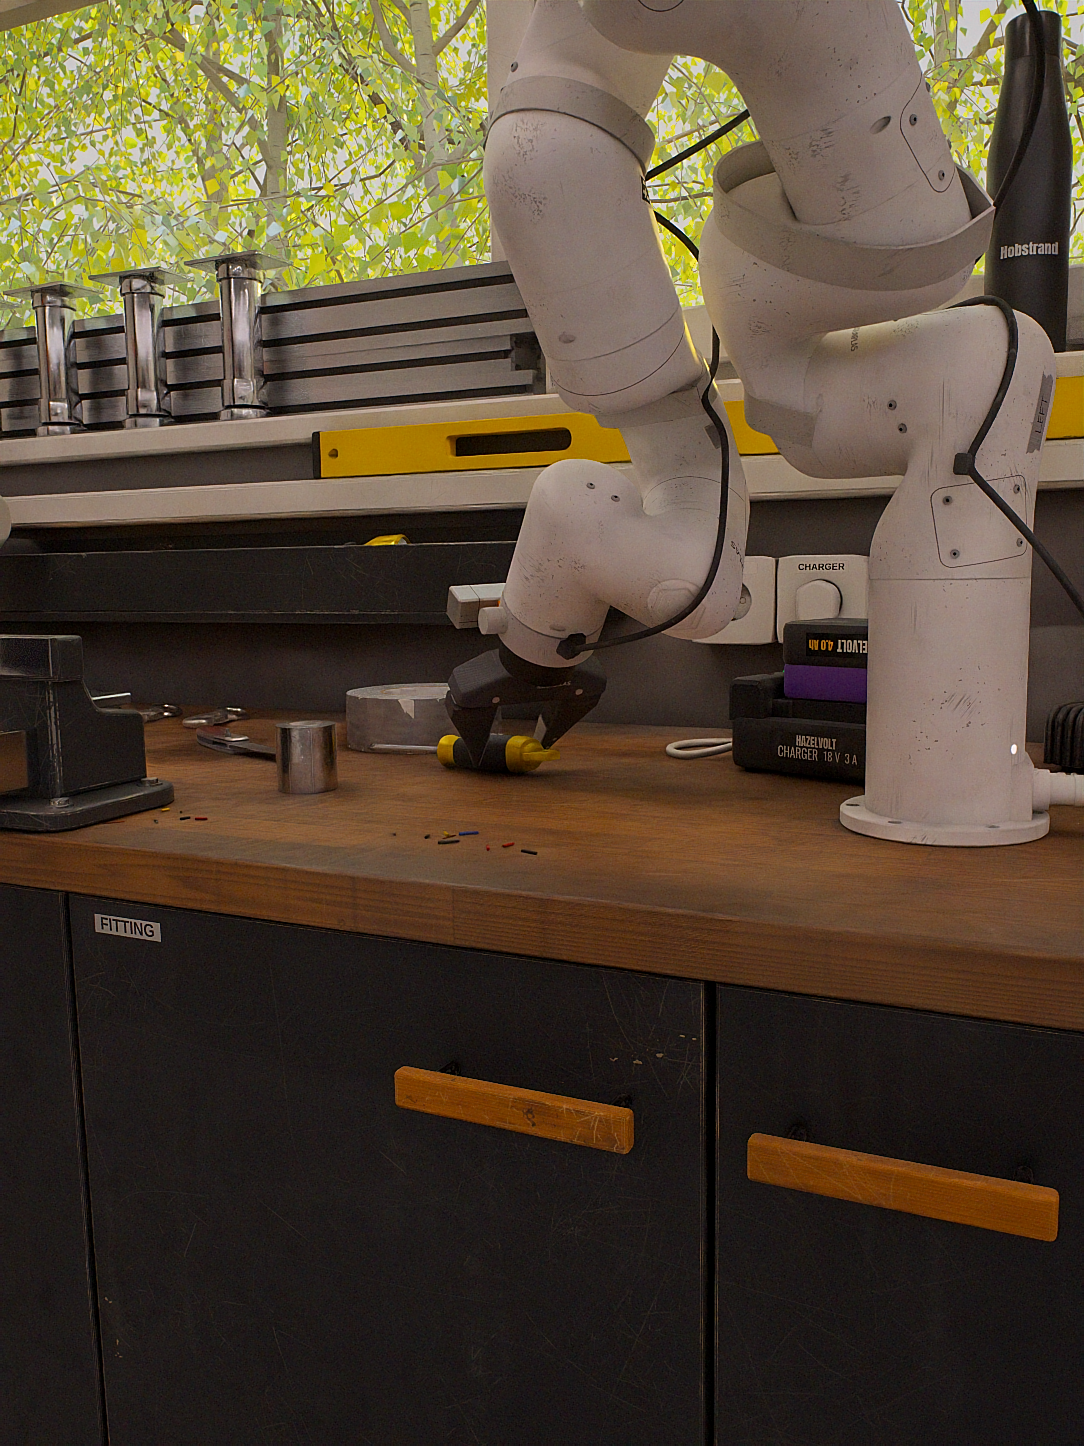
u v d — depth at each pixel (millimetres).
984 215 635
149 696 1560
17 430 1677
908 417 707
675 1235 631
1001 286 1096
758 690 950
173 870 730
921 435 703
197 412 1538
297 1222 743
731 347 737
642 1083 628
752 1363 621
